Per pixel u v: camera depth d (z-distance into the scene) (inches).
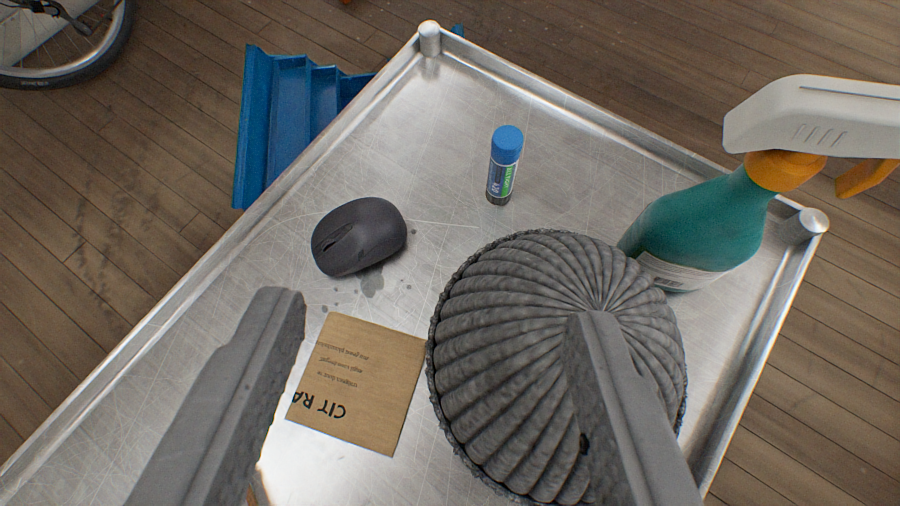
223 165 56.04
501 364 9.67
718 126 55.07
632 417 3.51
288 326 4.21
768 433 41.89
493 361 9.92
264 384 3.69
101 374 14.87
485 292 10.93
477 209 17.37
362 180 18.10
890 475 40.17
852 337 44.85
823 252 48.34
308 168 18.23
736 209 11.15
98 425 14.92
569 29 62.19
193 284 16.26
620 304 8.94
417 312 15.91
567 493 10.78
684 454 13.83
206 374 3.57
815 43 59.36
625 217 16.97
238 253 17.09
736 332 15.17
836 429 41.77
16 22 61.81
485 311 10.49
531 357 9.10
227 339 15.84
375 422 14.41
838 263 47.80
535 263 10.15
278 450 14.38
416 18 64.26
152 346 15.86
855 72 57.27
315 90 54.53
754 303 15.52
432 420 14.52
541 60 60.30
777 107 8.44
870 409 42.29
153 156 57.03
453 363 11.50
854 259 47.89
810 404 42.68
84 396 14.77
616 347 4.11
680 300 15.67
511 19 63.39
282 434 14.56
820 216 15.38
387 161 18.39
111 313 49.22
